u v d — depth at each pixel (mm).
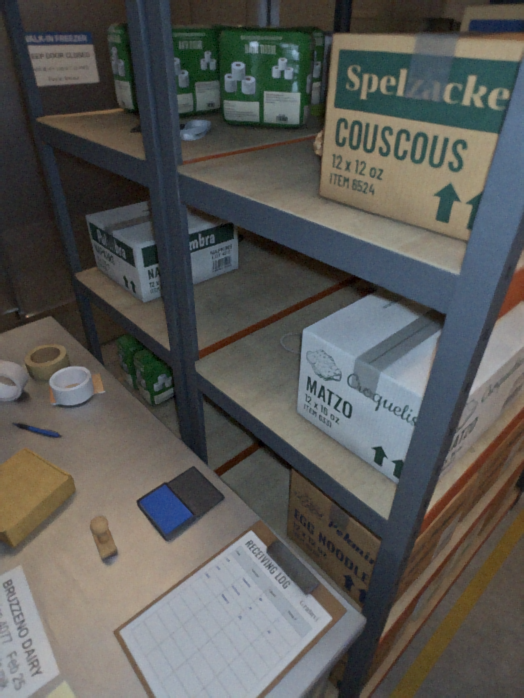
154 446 1074
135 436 1099
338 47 569
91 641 739
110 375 1284
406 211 588
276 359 1090
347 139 609
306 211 637
